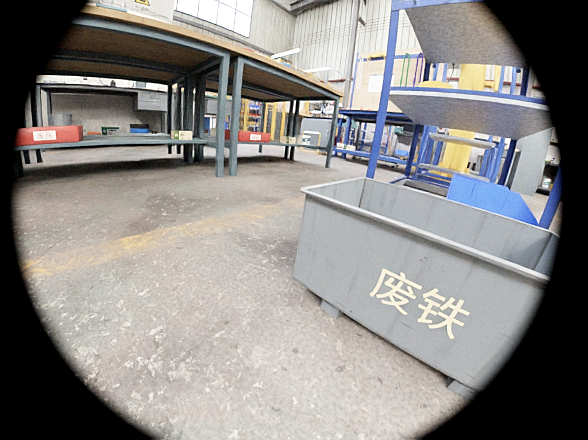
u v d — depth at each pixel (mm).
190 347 250
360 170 2294
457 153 1673
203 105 1528
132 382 183
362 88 3146
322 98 2051
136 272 373
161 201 761
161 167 1360
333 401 200
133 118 2799
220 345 262
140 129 2642
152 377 196
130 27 659
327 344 283
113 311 273
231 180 1199
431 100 532
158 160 1615
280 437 158
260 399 198
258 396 201
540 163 2425
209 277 401
